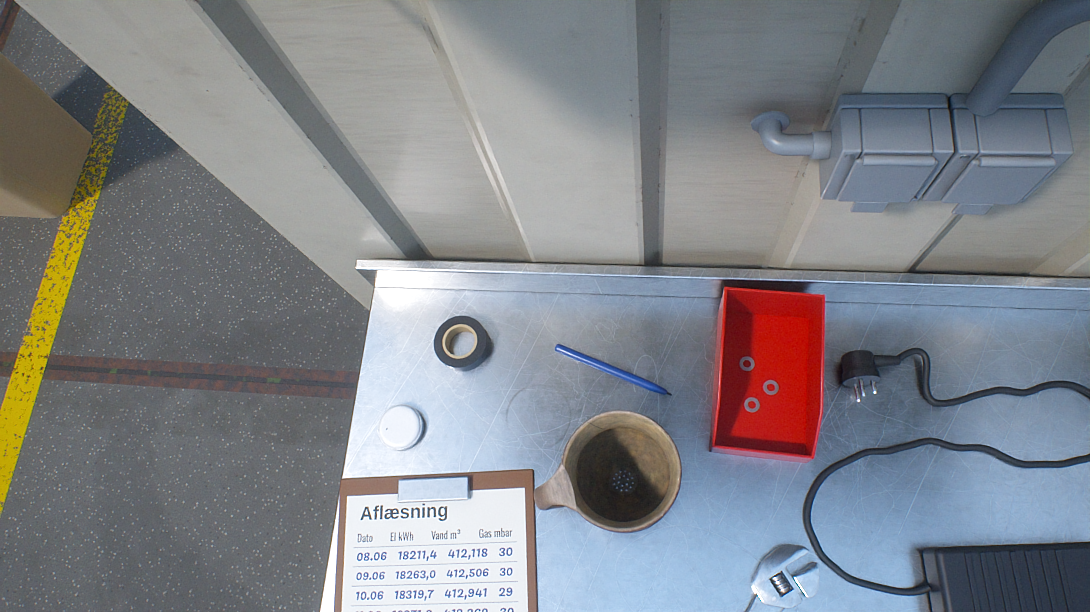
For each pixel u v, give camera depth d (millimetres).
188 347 1886
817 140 500
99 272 2007
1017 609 634
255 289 1915
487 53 476
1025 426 722
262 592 1646
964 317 767
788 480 738
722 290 788
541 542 753
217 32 479
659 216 721
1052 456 709
